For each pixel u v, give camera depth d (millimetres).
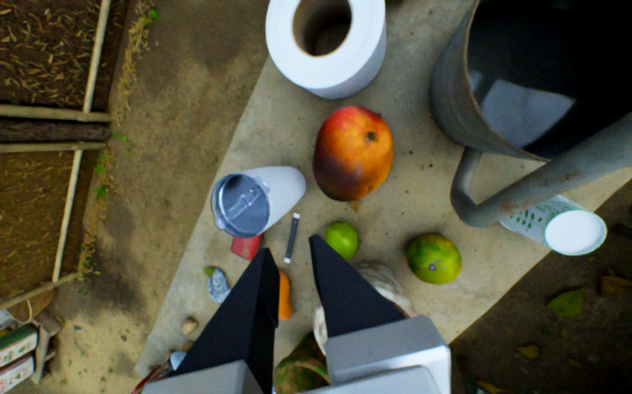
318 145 348
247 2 1070
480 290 423
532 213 309
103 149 1507
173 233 1503
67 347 2199
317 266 103
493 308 1034
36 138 1174
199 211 1405
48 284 1747
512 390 1084
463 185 316
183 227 1467
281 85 451
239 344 79
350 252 423
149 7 1205
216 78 1193
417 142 403
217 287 588
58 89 1200
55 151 1343
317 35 403
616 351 933
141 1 1225
